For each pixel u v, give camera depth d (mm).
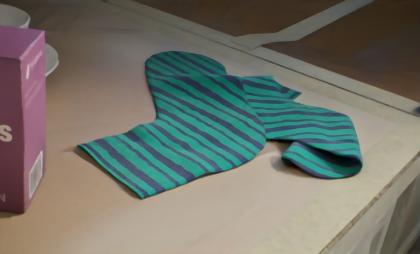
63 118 533
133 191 446
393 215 673
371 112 630
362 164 505
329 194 478
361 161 506
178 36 760
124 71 642
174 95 597
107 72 634
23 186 396
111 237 397
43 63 406
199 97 594
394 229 678
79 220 409
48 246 381
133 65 660
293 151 512
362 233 482
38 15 763
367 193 487
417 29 986
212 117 563
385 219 589
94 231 401
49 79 600
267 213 445
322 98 647
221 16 917
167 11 848
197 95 597
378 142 570
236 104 588
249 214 441
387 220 600
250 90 619
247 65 703
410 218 723
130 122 542
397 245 731
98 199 433
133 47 708
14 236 386
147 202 437
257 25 916
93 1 843
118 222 412
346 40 911
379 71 754
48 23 742
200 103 586
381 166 529
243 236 417
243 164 503
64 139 501
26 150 387
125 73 638
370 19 1033
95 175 460
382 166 529
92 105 562
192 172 472
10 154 384
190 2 945
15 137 378
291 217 443
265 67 705
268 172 497
